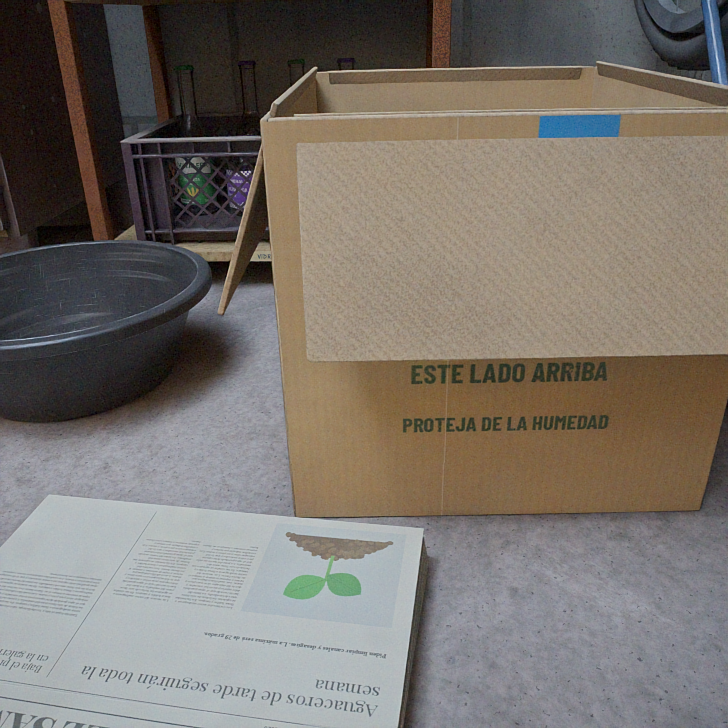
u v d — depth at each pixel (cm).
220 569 44.5
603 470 51.9
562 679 40.4
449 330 42.5
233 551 46.0
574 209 41.5
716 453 60.7
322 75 76.2
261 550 46.0
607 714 38.2
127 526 48.5
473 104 77.4
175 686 36.6
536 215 41.6
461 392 48.9
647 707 38.5
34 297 83.3
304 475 52.2
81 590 43.0
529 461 51.5
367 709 35.2
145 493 57.5
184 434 65.6
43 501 51.2
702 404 49.2
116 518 49.3
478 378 48.4
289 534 47.4
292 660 38.0
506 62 117.4
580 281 42.0
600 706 38.7
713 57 64.0
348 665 37.6
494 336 42.5
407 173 41.4
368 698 35.7
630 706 38.6
